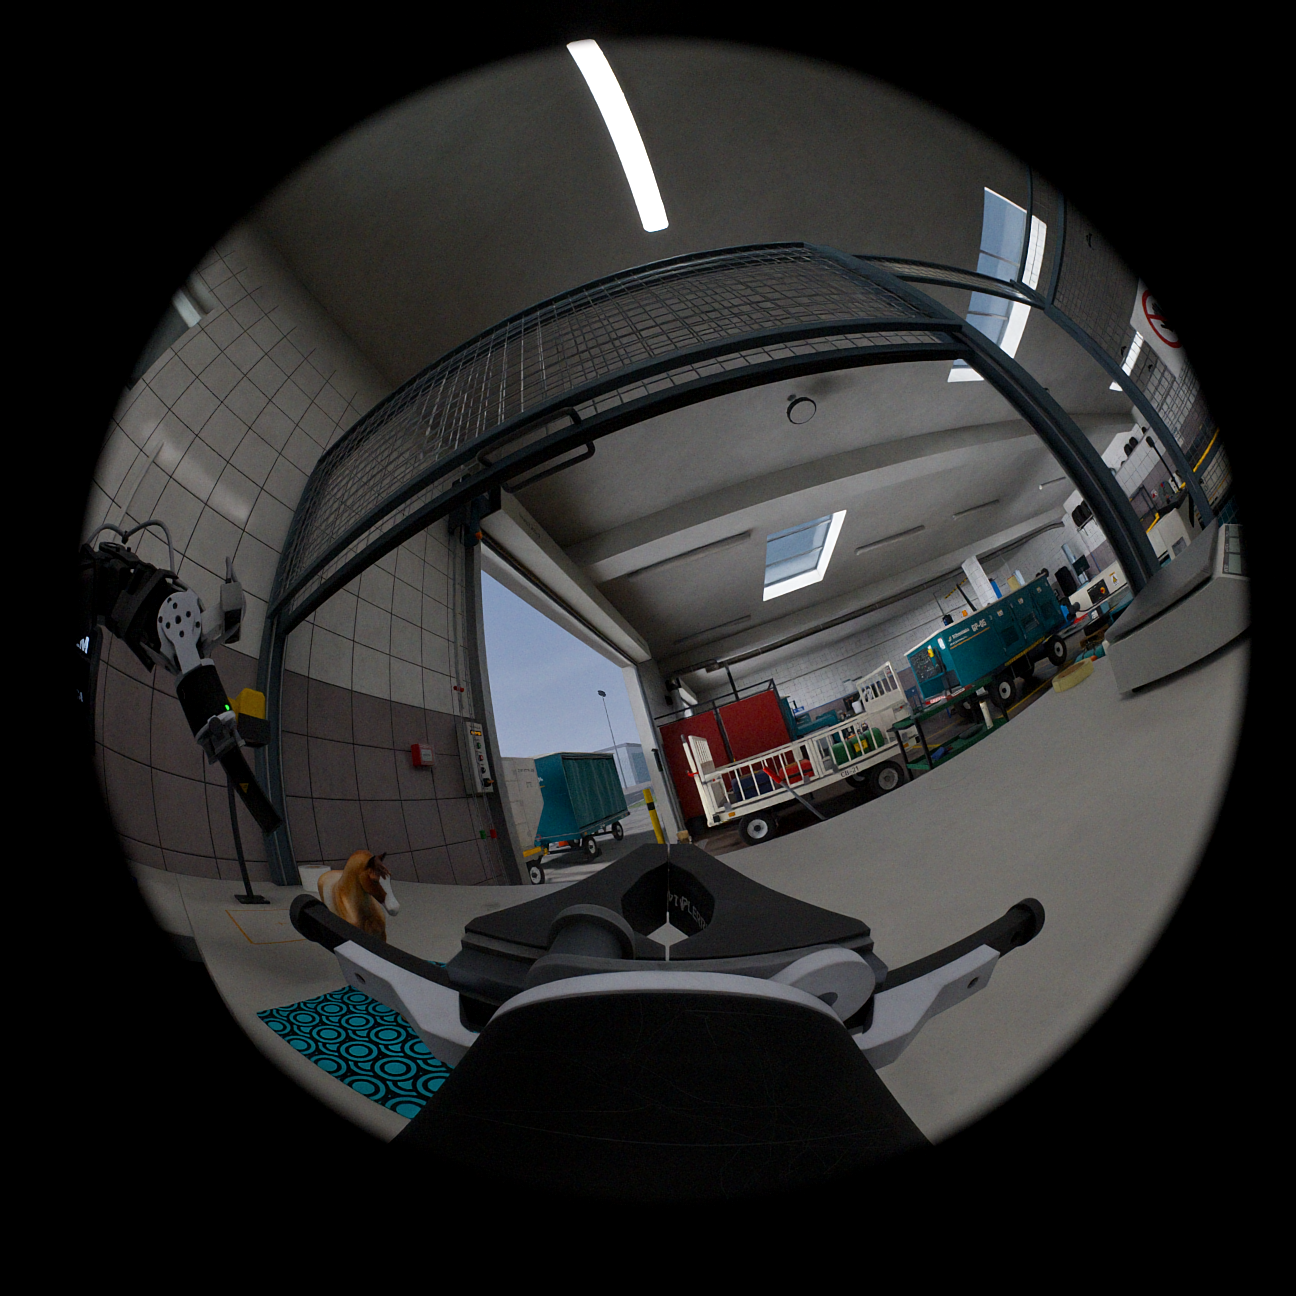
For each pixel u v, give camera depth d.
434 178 0.485
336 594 1.047
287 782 0.610
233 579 0.176
